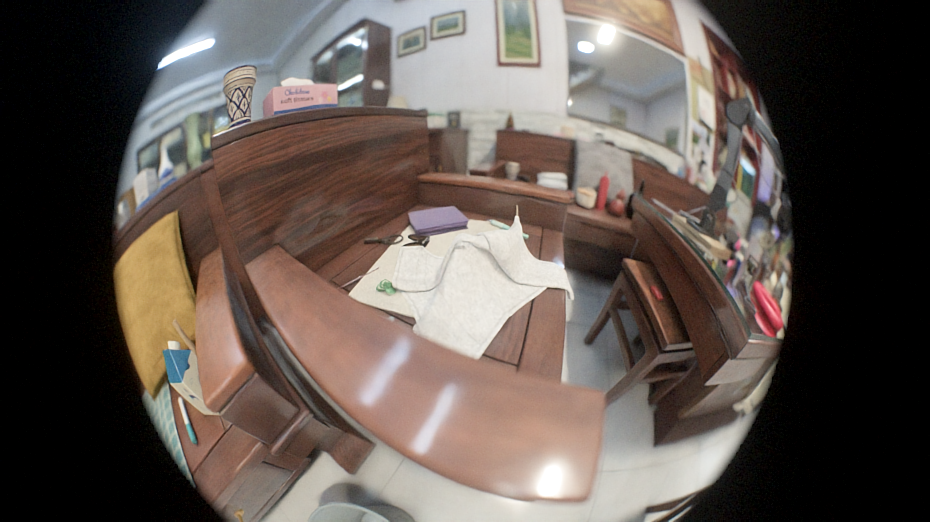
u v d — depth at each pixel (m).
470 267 0.369
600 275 1.015
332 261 0.497
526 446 0.092
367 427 0.106
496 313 0.332
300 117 0.303
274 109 0.241
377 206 0.633
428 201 0.840
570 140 1.053
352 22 1.261
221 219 0.402
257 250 0.291
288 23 1.012
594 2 0.462
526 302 0.372
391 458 0.363
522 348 0.297
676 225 0.343
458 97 1.425
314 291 0.224
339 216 0.500
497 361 0.274
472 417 0.116
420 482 0.309
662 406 0.292
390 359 0.157
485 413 0.118
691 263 0.218
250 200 0.256
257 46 1.027
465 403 0.126
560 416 0.106
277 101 0.238
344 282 0.426
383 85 1.495
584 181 0.928
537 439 0.095
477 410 0.120
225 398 0.076
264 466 0.089
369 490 0.262
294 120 0.293
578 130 1.149
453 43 1.172
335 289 0.231
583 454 0.075
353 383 0.133
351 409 0.114
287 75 2.073
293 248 0.382
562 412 0.109
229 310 0.167
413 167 0.761
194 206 0.222
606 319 0.570
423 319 0.313
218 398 0.066
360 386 0.132
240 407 0.093
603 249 0.945
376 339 0.174
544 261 0.492
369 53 1.185
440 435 0.104
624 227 0.708
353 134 0.464
